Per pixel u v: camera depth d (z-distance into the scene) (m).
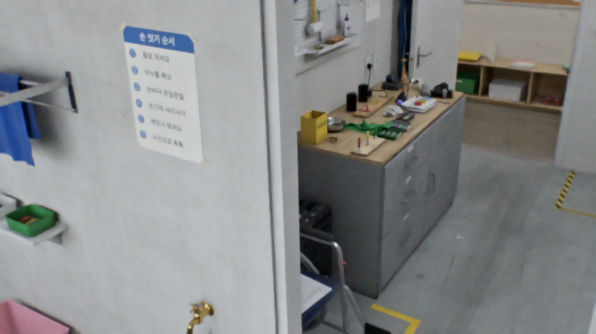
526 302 3.199
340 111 3.614
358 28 3.661
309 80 3.323
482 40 6.364
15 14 2.143
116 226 2.283
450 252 3.666
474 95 6.301
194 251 2.070
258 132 1.701
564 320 3.057
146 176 2.065
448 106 3.669
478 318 3.089
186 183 1.960
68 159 2.298
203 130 1.823
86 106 2.109
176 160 1.945
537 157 4.947
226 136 1.778
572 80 4.458
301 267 2.951
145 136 1.985
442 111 3.584
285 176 1.753
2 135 2.210
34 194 2.543
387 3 4.012
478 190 4.423
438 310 3.157
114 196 2.217
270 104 1.658
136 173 2.090
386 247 3.158
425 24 4.159
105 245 2.377
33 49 2.160
